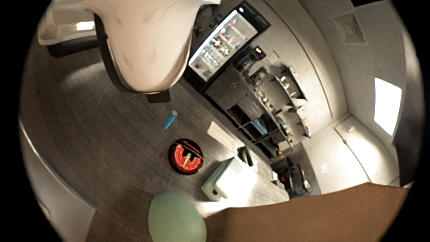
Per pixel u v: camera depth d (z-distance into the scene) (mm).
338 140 1844
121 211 53
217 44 1732
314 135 2663
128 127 113
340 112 2087
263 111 2130
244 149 641
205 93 2255
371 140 952
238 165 186
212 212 124
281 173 2661
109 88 110
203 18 1847
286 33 1651
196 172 145
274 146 2871
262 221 92
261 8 1493
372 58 491
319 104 2217
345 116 1971
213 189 138
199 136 205
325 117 2332
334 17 741
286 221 73
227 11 1680
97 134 75
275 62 2058
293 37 1648
